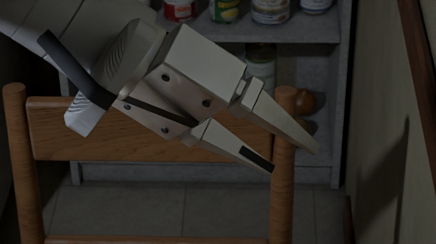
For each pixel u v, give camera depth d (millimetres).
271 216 1327
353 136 2271
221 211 2426
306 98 2541
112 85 688
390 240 1618
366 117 2002
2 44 2355
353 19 2305
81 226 2392
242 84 732
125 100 755
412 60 1299
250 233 2363
